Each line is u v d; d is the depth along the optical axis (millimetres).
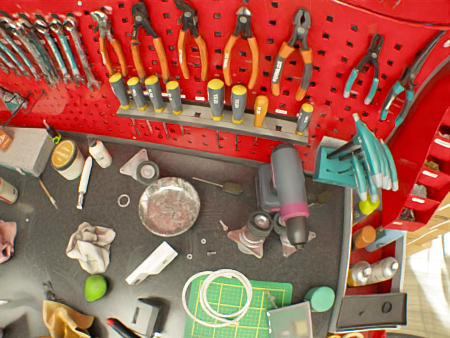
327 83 407
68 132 808
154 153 727
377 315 458
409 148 395
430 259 1365
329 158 531
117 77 454
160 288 559
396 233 528
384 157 382
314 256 592
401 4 221
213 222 635
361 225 734
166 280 568
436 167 384
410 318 1185
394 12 230
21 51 402
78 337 458
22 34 336
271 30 340
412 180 373
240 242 555
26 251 572
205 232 624
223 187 666
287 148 467
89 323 471
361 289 637
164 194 654
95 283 503
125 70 455
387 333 1153
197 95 516
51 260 569
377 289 628
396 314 451
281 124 518
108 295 542
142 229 625
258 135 514
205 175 694
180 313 532
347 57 340
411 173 380
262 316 525
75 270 564
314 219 636
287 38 346
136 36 372
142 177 623
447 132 366
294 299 544
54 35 371
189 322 518
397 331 1155
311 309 508
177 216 628
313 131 536
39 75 472
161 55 403
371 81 363
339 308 492
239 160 753
